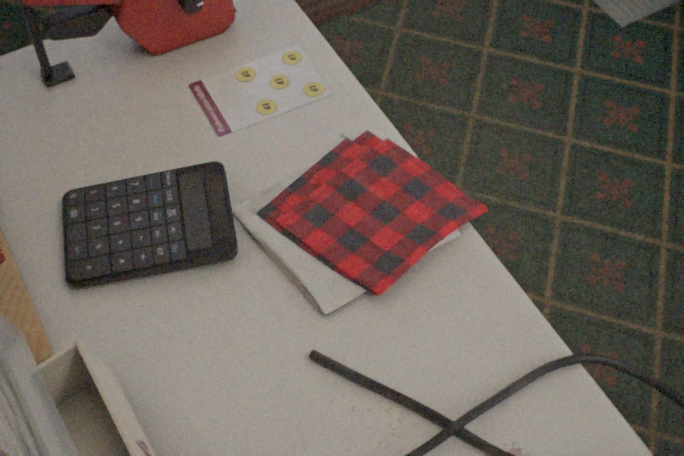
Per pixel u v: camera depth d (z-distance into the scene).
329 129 1.099
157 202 1.026
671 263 1.896
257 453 0.890
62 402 0.903
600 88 2.150
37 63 1.172
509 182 2.018
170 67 1.160
